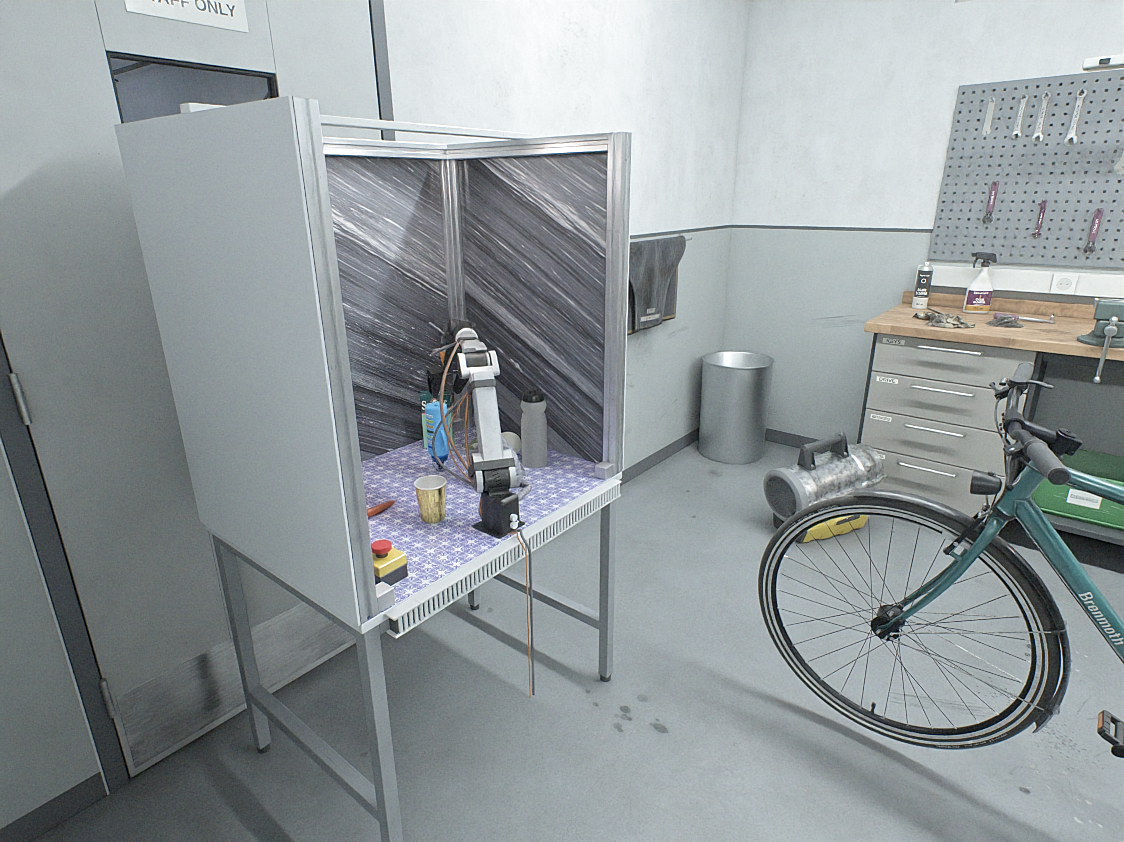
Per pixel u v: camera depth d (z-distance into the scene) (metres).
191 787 1.692
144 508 1.600
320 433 1.084
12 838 1.529
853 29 3.114
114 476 1.535
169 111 7.817
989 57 2.822
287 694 1.995
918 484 2.867
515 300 1.903
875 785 1.675
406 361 1.952
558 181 1.696
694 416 3.868
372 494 1.693
